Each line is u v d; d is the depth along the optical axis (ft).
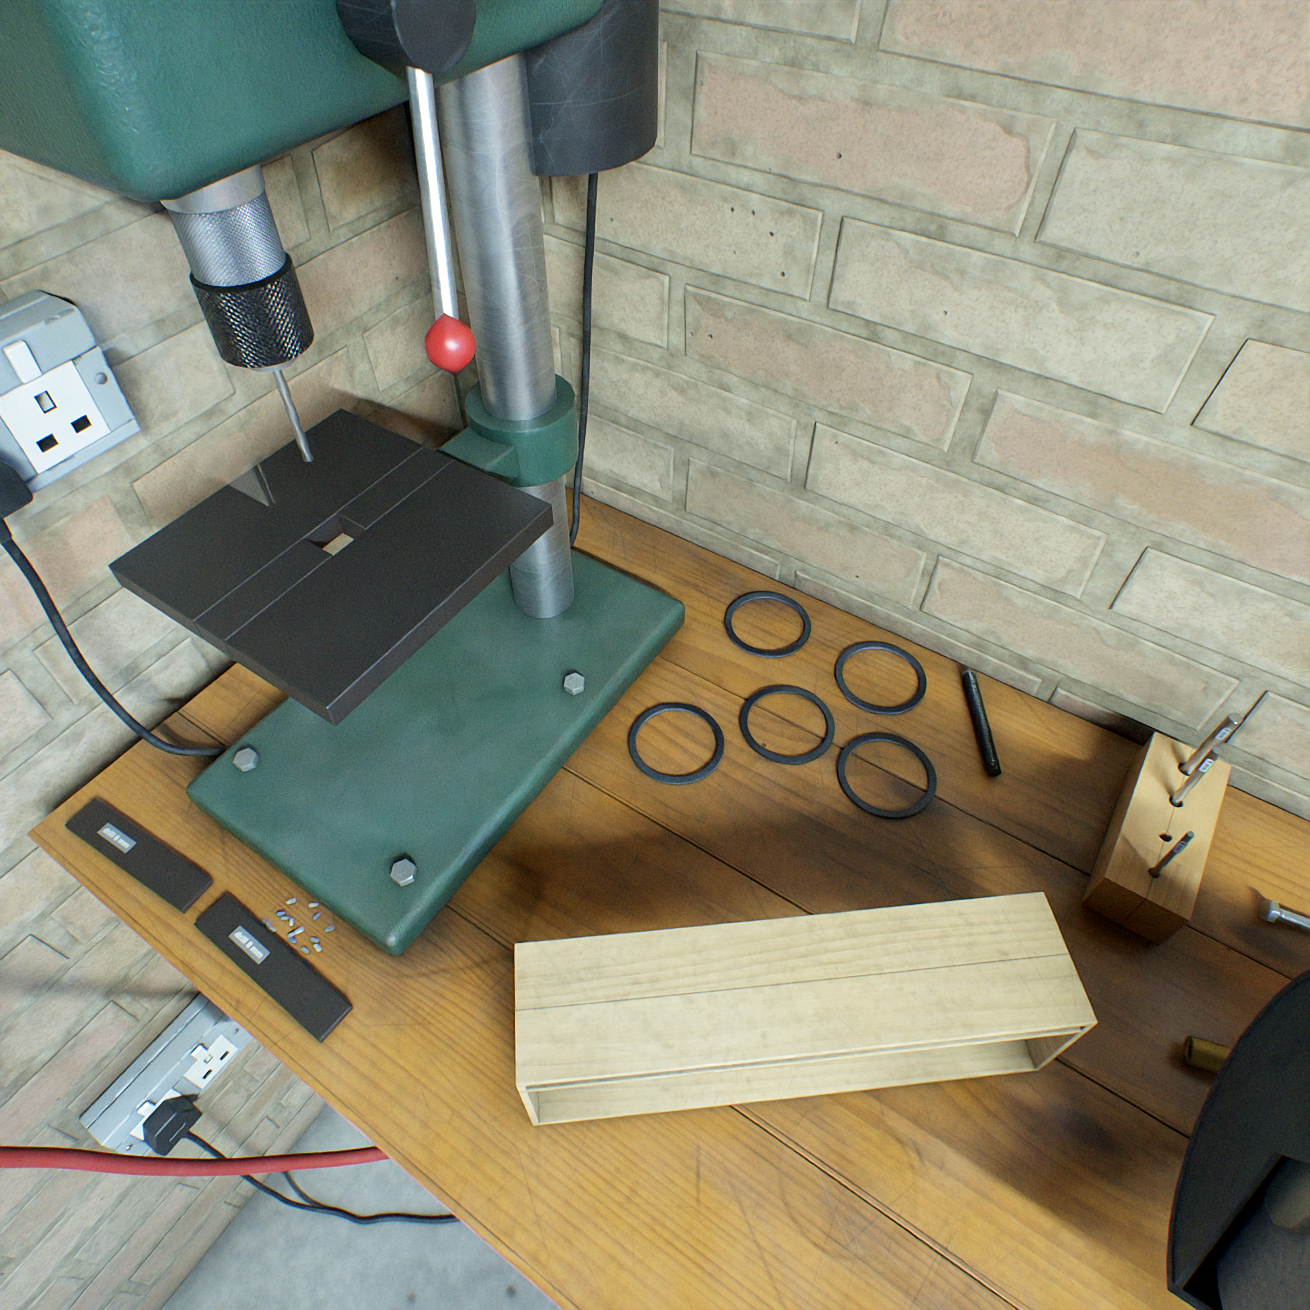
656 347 2.247
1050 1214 1.515
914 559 2.210
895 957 1.518
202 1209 3.652
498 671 2.190
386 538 1.582
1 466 1.556
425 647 2.242
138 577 1.523
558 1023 1.451
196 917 1.874
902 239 1.705
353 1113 1.626
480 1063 1.681
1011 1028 1.440
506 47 1.192
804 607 2.447
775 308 1.975
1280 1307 1.132
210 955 1.820
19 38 0.816
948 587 2.202
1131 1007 1.740
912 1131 1.600
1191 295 1.492
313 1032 1.704
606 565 2.560
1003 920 1.560
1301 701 1.857
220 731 2.188
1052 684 2.217
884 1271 1.465
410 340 2.555
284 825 1.914
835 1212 1.519
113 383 1.734
